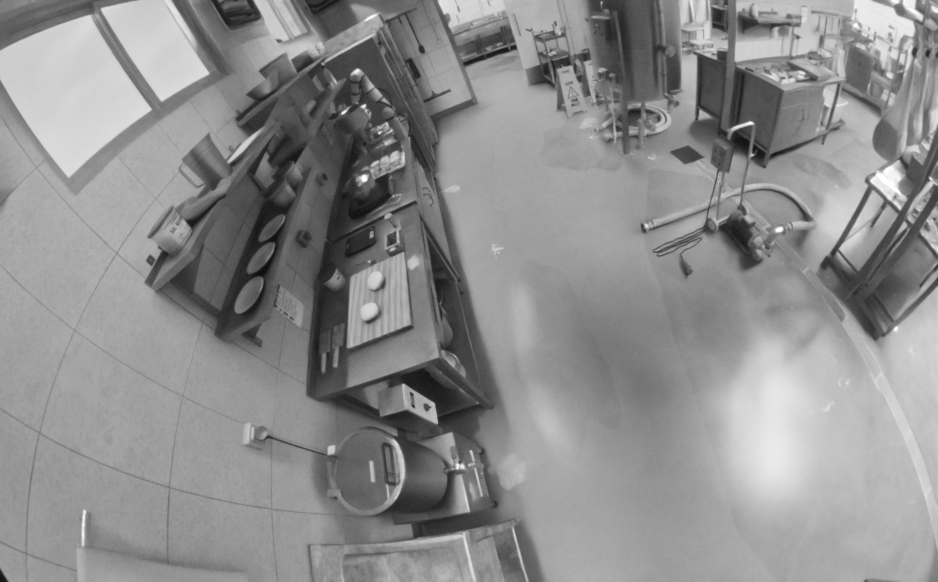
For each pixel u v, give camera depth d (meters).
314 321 1.515
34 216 0.262
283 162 1.622
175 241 0.664
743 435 1.310
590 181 2.882
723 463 1.274
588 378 1.857
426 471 1.087
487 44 6.780
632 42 2.213
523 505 1.524
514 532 1.307
